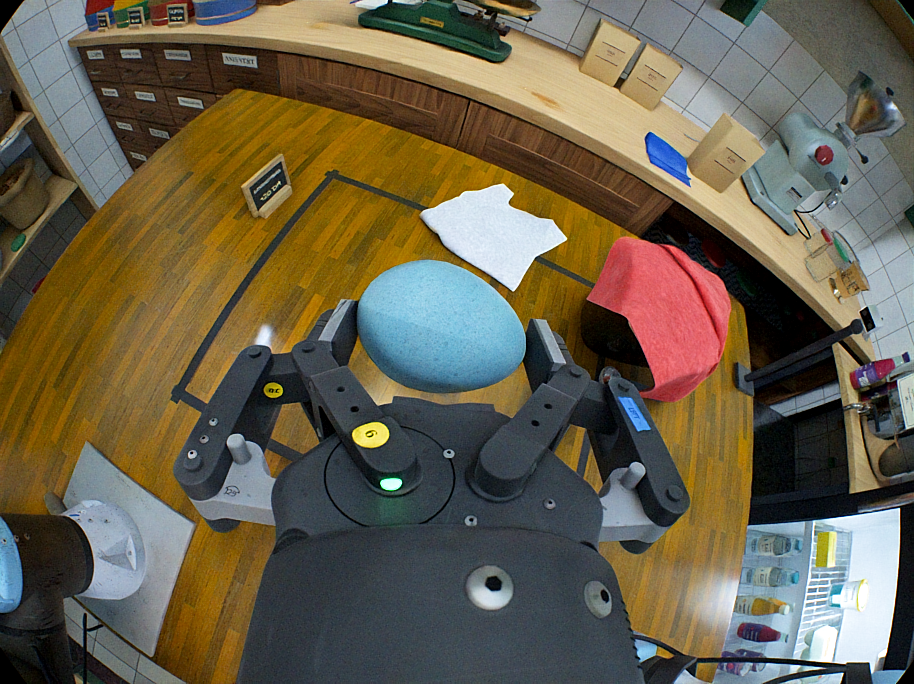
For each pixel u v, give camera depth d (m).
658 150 0.680
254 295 0.449
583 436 0.482
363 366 0.449
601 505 0.081
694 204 0.663
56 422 0.290
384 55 0.601
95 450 0.296
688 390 0.423
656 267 0.408
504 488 0.075
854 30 0.361
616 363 0.547
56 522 0.174
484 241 0.550
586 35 0.816
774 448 0.974
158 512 0.299
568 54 0.859
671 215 1.274
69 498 0.257
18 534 0.117
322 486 0.073
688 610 0.399
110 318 0.372
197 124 0.556
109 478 0.291
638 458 0.093
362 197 0.561
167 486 0.322
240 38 0.572
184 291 0.422
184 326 0.404
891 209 0.690
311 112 0.631
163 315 0.400
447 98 0.655
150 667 0.579
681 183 0.661
